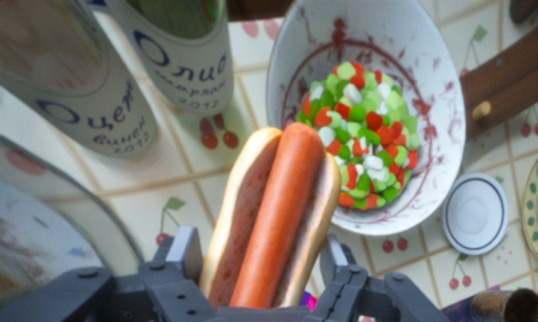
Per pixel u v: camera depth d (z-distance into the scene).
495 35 0.488
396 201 0.444
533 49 0.459
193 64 0.273
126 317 0.122
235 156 0.403
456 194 0.490
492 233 0.518
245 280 0.154
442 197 0.401
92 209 0.368
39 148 0.355
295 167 0.138
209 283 0.155
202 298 0.105
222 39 0.271
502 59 0.448
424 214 0.399
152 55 0.277
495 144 0.512
